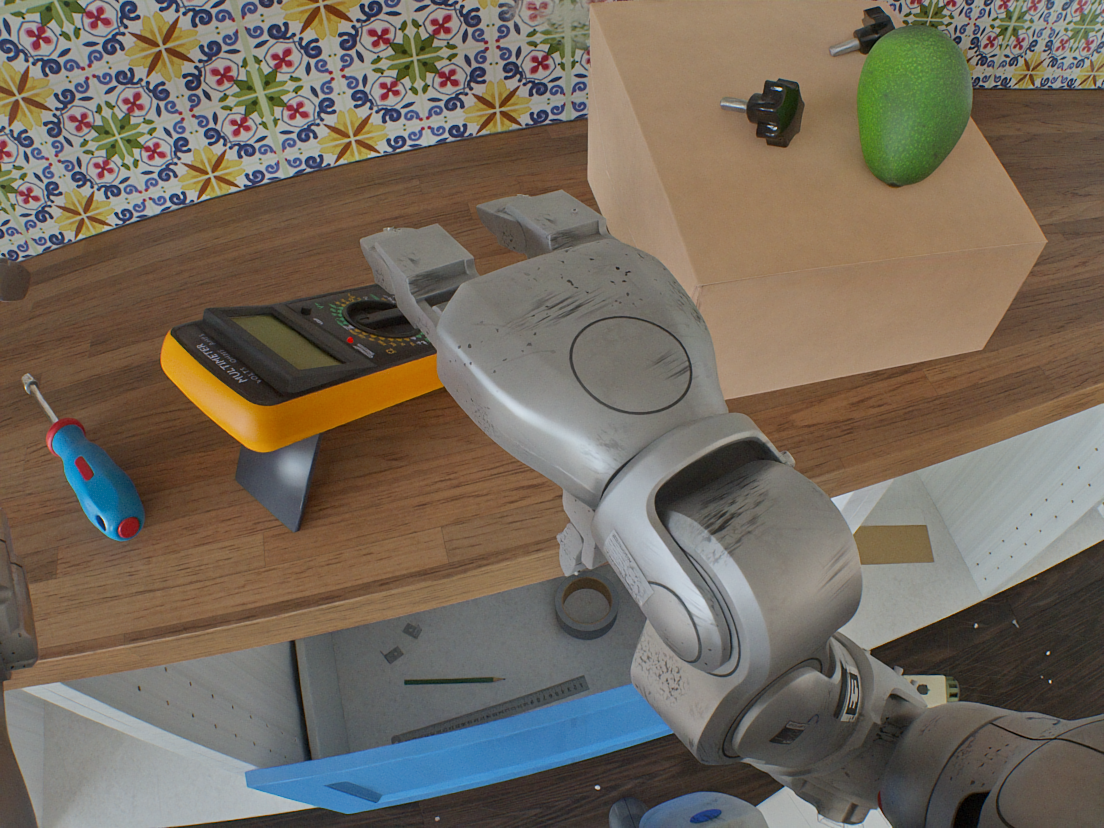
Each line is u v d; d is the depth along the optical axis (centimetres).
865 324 39.1
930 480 128.6
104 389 43.7
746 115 38.4
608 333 21.8
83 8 38.4
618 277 23.4
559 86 56.3
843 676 23.0
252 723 72.2
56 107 43.2
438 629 111.3
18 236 50.3
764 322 37.0
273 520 38.1
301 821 106.5
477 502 38.7
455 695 105.2
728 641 17.6
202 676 63.2
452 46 50.7
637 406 20.3
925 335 41.5
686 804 55.2
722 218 35.2
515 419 20.8
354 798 87.5
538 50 53.0
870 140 35.1
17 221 49.1
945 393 42.4
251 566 36.5
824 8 43.5
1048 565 119.8
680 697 20.5
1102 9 59.5
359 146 55.7
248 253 50.8
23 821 14.8
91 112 44.7
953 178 37.5
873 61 34.2
